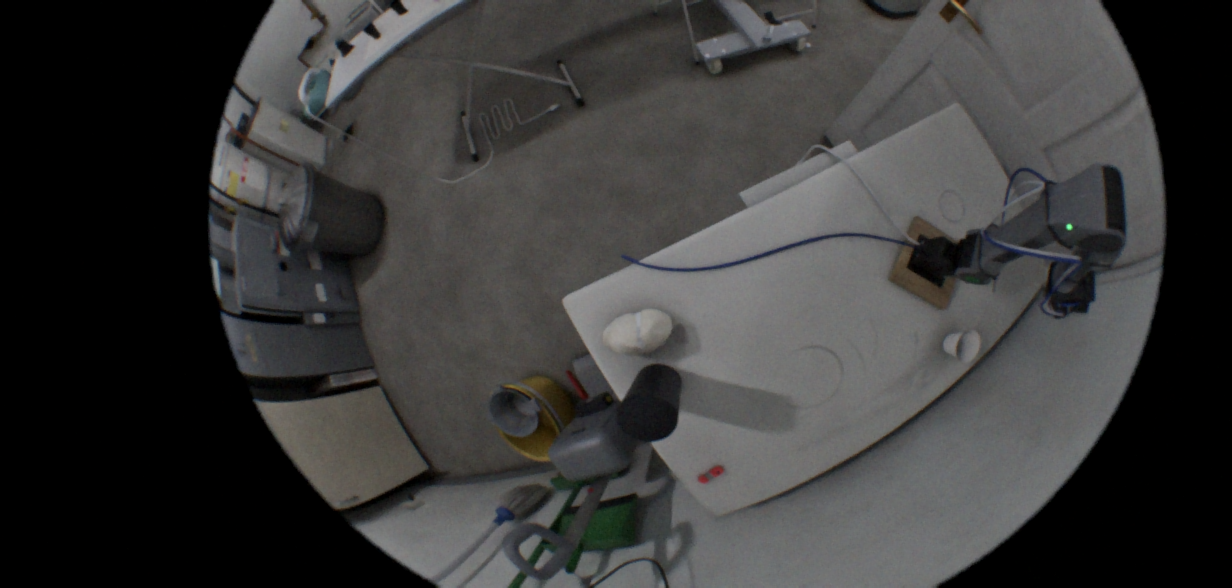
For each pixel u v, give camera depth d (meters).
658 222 1.432
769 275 0.543
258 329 0.456
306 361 0.748
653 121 1.538
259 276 0.594
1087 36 0.191
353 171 1.539
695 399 0.500
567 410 1.175
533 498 0.744
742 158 1.490
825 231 0.558
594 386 1.208
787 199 0.571
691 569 0.339
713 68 1.551
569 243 1.417
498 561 0.364
